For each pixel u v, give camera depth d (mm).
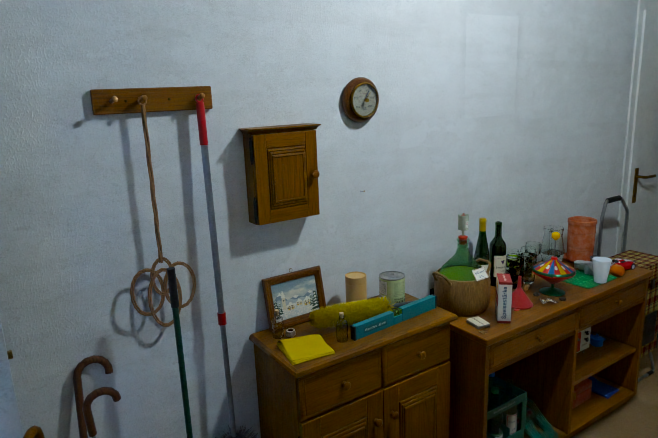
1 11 1338
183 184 1676
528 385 2564
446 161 2306
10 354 1365
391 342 1824
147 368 1717
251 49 1723
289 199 1795
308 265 1997
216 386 1869
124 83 1528
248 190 1787
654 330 2966
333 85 1920
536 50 2508
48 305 1519
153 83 1573
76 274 1547
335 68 1912
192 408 1832
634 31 2940
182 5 1579
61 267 1521
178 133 1639
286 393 1737
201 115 1615
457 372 2118
